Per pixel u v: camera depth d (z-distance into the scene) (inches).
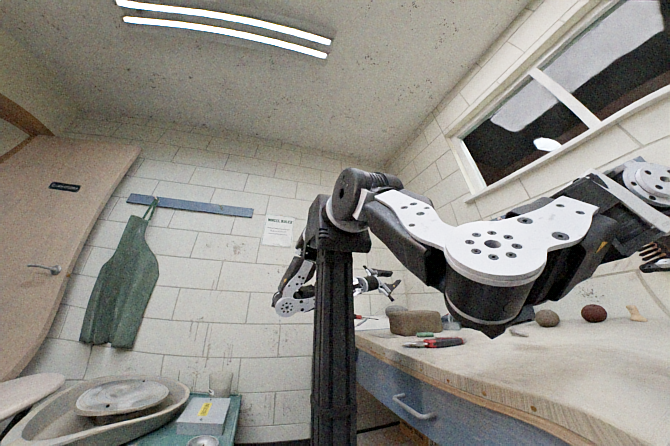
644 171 4.92
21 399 17.27
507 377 8.77
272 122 62.54
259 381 35.64
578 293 20.92
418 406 12.84
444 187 48.95
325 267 14.51
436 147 53.79
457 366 11.59
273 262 49.15
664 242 4.97
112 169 42.44
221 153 60.56
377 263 58.02
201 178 54.26
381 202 9.29
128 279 36.25
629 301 15.64
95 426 16.34
